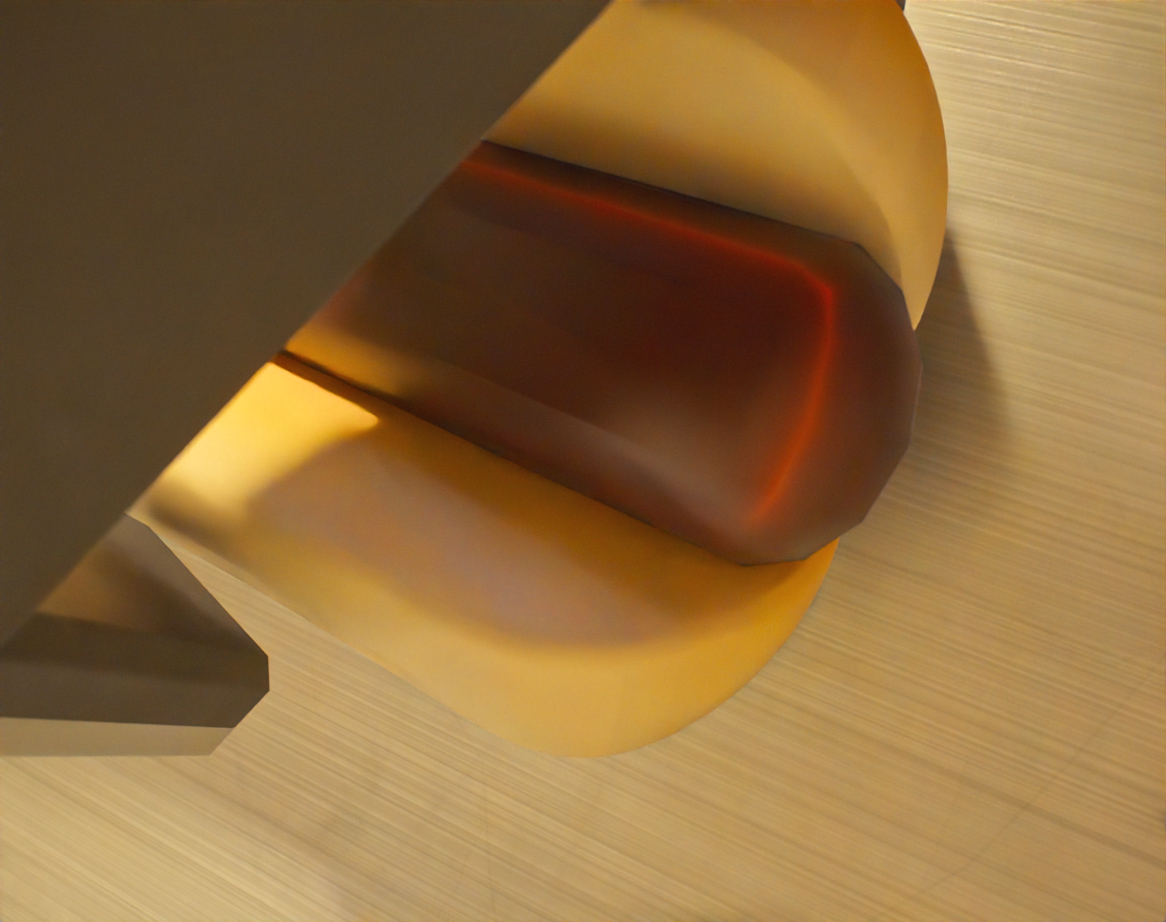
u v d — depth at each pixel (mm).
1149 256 118
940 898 125
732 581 93
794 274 83
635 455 88
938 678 125
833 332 82
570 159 102
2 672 75
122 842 167
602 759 139
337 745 153
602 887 139
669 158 95
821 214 91
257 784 158
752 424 82
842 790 129
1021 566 122
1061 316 121
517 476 102
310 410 110
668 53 87
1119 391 119
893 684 127
